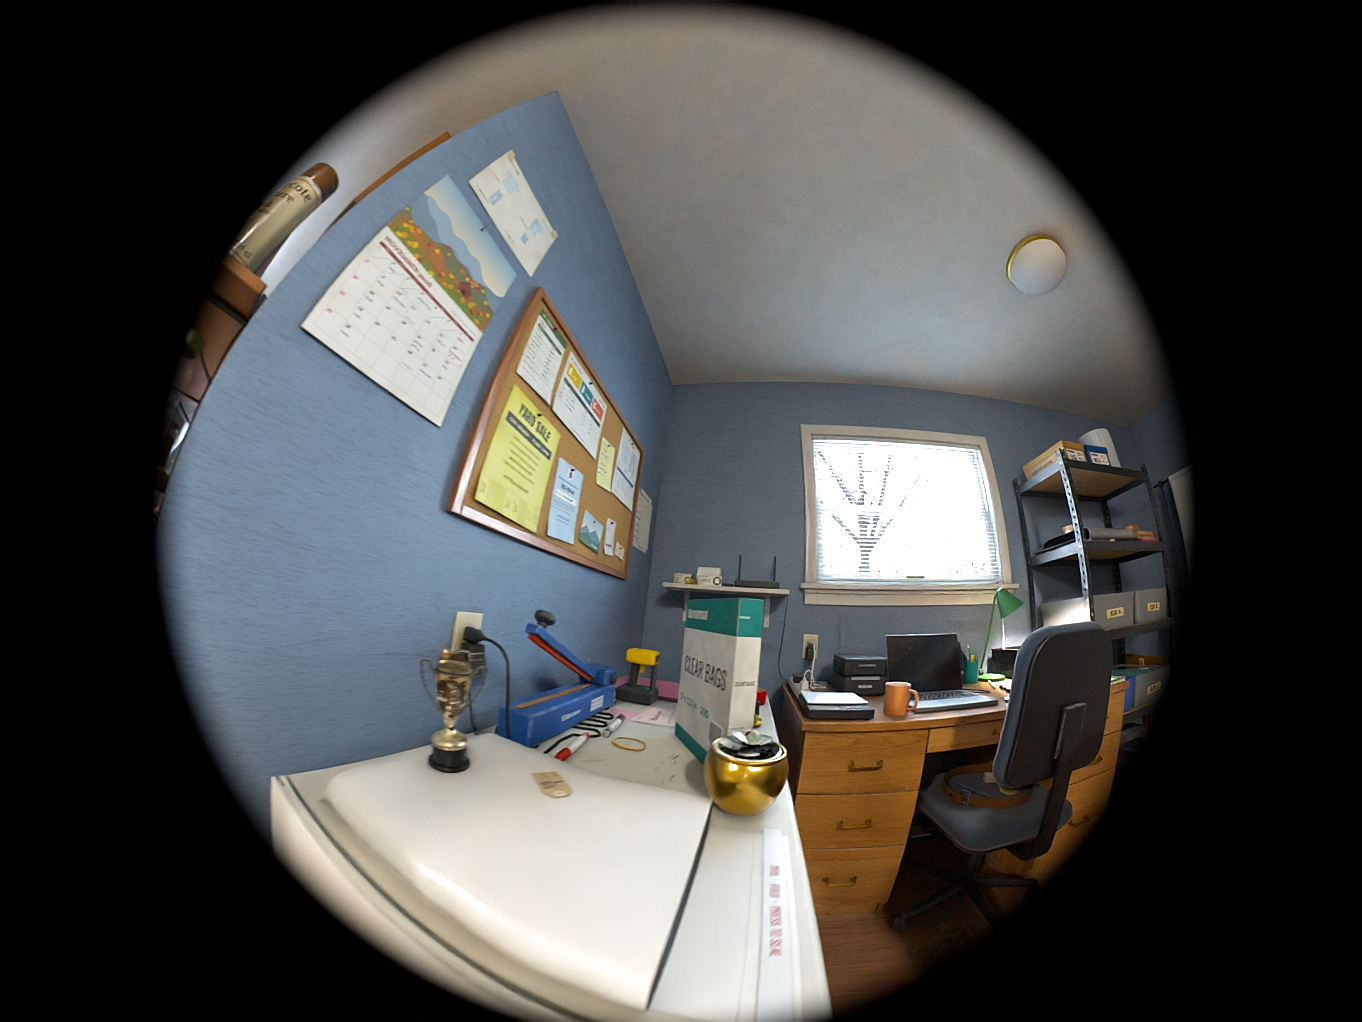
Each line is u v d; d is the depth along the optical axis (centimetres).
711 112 57.4
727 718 49.2
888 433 161.3
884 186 68.6
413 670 42.1
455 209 38.6
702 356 175.8
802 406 179.1
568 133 61.1
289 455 23.9
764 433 179.3
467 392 53.2
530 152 50.6
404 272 33.9
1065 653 42.7
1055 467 99.6
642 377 147.9
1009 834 36.6
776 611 150.4
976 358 128.5
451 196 36.5
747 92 49.4
